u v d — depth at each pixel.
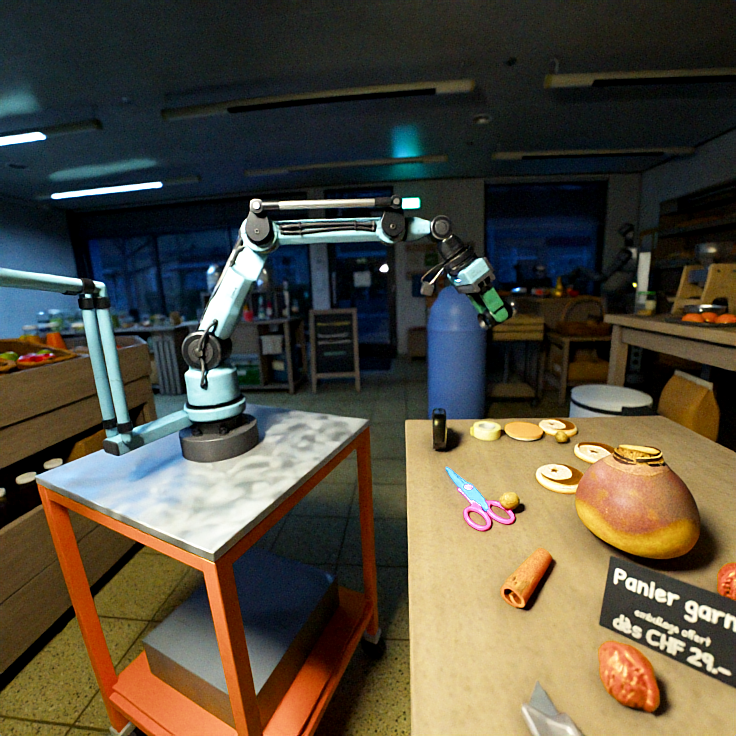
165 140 3.157
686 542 0.327
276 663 0.682
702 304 1.489
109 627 1.090
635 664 0.235
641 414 1.251
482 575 0.363
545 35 1.972
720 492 0.476
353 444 0.782
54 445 1.276
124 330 3.628
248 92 2.473
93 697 0.885
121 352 1.450
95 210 5.259
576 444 0.651
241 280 0.647
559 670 0.264
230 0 1.646
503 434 0.713
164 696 0.706
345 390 3.756
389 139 3.435
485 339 2.615
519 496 0.500
